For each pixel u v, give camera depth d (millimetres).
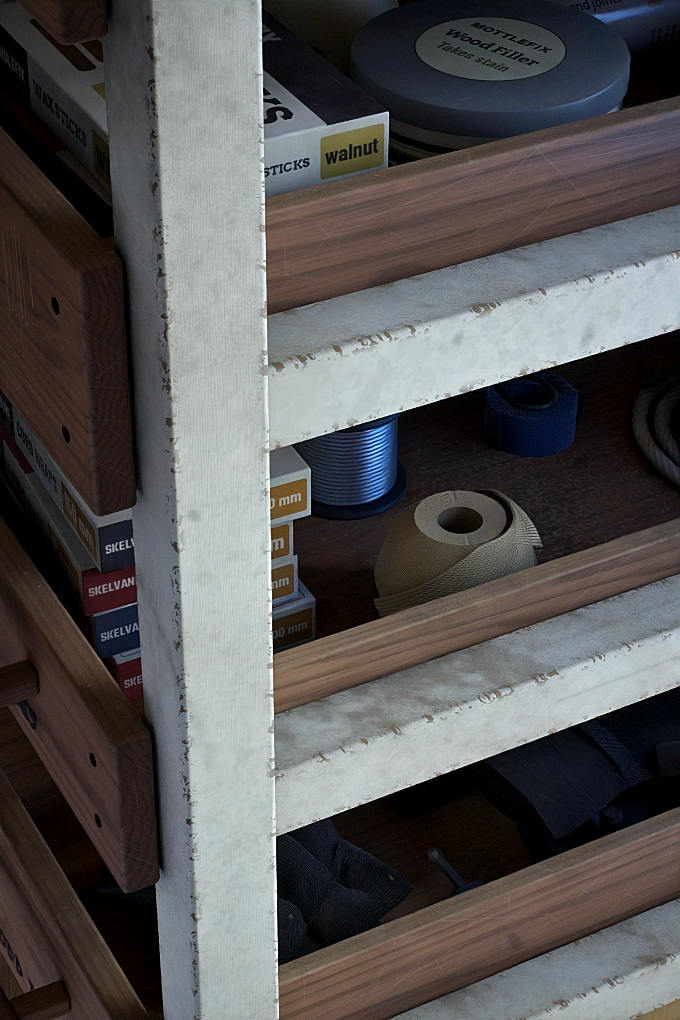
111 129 760
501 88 909
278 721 961
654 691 1031
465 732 980
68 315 796
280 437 835
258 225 767
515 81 914
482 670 989
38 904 1117
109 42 738
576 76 918
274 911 970
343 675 977
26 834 1145
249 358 797
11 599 990
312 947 1184
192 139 735
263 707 897
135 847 944
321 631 1086
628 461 1206
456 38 948
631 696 1024
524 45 942
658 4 1113
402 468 1192
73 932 1090
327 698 973
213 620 858
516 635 1009
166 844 949
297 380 824
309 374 825
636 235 896
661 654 1018
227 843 931
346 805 968
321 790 954
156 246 754
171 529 825
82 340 791
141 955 1223
